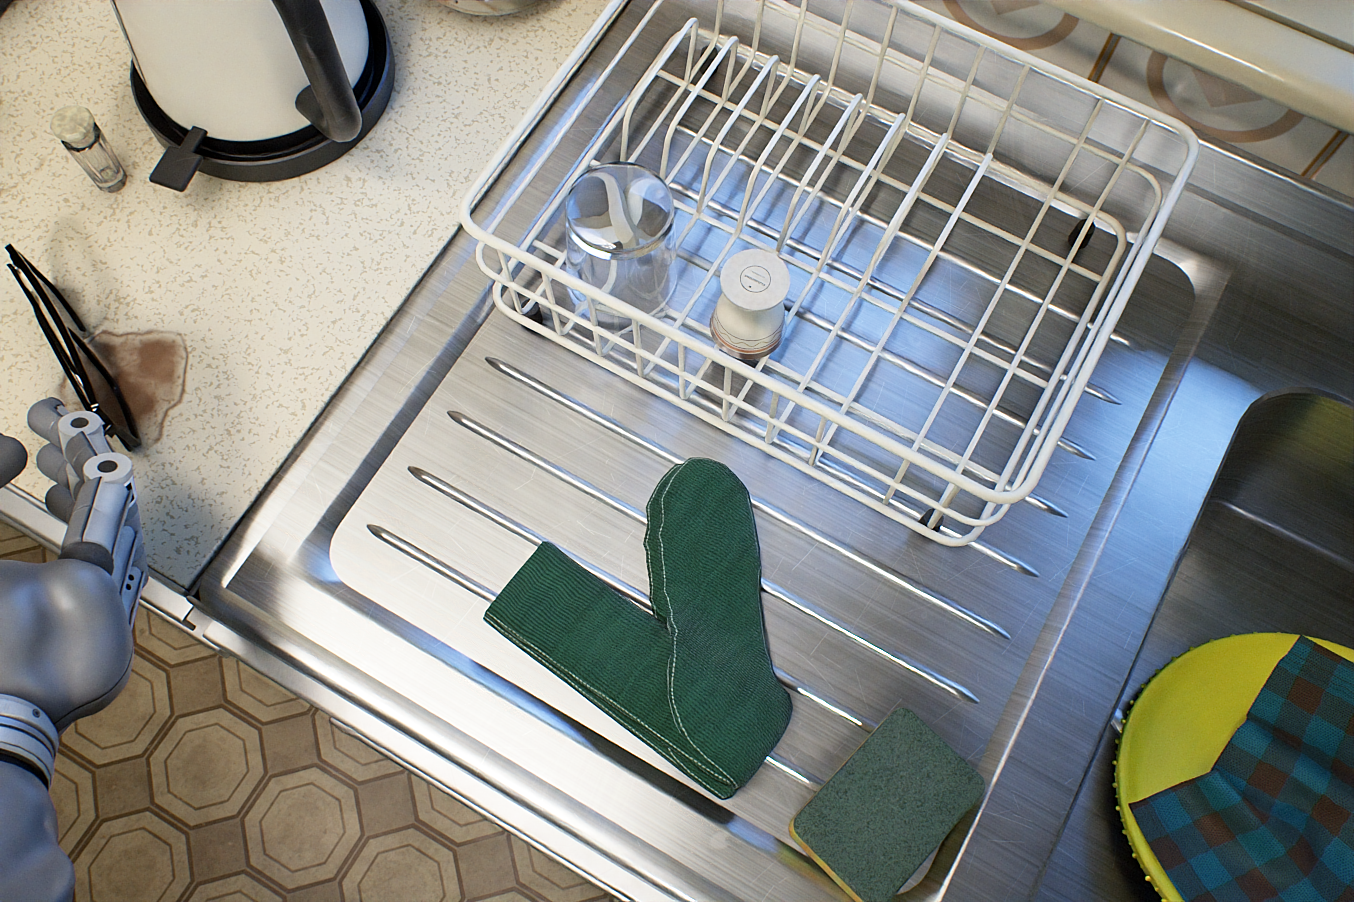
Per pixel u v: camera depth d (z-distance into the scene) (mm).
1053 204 867
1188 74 799
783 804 713
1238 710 888
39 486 775
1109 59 823
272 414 795
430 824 1562
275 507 771
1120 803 847
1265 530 947
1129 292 697
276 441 788
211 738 1600
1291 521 933
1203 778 842
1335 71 718
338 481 779
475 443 797
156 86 813
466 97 890
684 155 851
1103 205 861
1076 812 867
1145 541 768
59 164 866
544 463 789
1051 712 727
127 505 633
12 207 852
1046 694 731
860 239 856
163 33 755
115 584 593
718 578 745
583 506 781
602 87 896
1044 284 844
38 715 546
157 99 831
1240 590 929
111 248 840
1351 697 878
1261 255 846
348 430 792
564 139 878
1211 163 841
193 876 1536
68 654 569
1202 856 832
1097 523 777
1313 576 934
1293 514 925
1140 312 836
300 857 1546
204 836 1554
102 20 914
